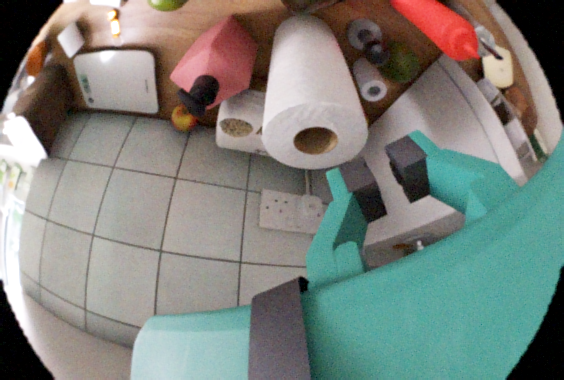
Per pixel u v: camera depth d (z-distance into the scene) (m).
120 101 0.361
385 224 0.367
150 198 0.377
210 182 0.435
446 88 0.247
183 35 0.267
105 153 0.369
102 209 0.329
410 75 0.255
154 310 0.302
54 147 0.311
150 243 0.345
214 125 0.487
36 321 0.101
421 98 0.304
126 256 0.318
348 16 0.238
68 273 0.249
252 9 0.237
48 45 0.132
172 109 0.429
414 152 0.058
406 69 0.245
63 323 0.187
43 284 0.202
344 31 0.265
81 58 0.223
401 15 0.212
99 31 0.199
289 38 0.213
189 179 0.421
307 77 0.166
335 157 0.216
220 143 0.357
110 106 0.368
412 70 0.245
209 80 0.215
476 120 0.198
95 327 0.234
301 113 0.163
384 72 0.277
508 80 0.199
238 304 0.361
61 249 0.258
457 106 0.230
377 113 0.428
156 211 0.372
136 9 0.192
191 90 0.213
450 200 0.055
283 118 0.169
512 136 0.158
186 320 0.050
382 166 0.398
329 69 0.172
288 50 0.199
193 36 0.272
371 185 0.061
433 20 0.121
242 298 0.366
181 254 0.362
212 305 0.342
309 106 0.155
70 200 0.301
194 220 0.393
